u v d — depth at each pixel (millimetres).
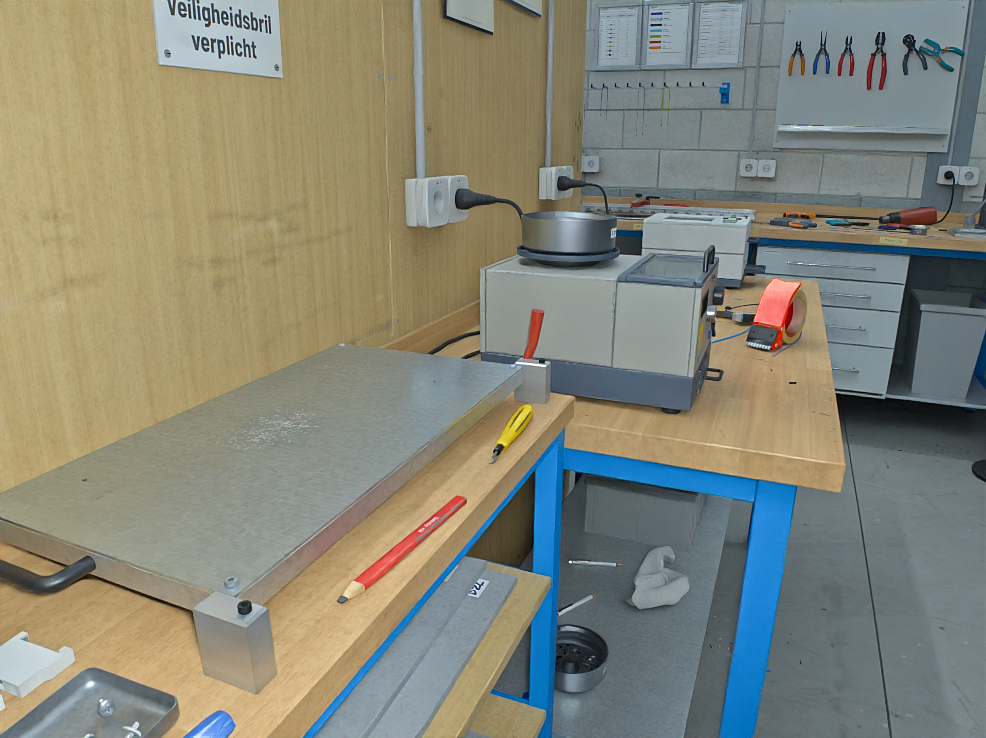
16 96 575
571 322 1005
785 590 1987
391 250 1184
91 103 641
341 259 1053
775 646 1760
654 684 1363
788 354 1284
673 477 968
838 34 3159
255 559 472
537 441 798
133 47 675
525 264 1075
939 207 3205
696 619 1554
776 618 1867
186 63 733
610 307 976
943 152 3127
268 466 610
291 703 411
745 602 972
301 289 973
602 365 1006
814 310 1632
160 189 730
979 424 3177
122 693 410
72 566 470
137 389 735
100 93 649
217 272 822
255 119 847
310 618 487
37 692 411
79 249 651
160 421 769
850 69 3157
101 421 697
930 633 1790
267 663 423
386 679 754
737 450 886
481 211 1507
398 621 526
